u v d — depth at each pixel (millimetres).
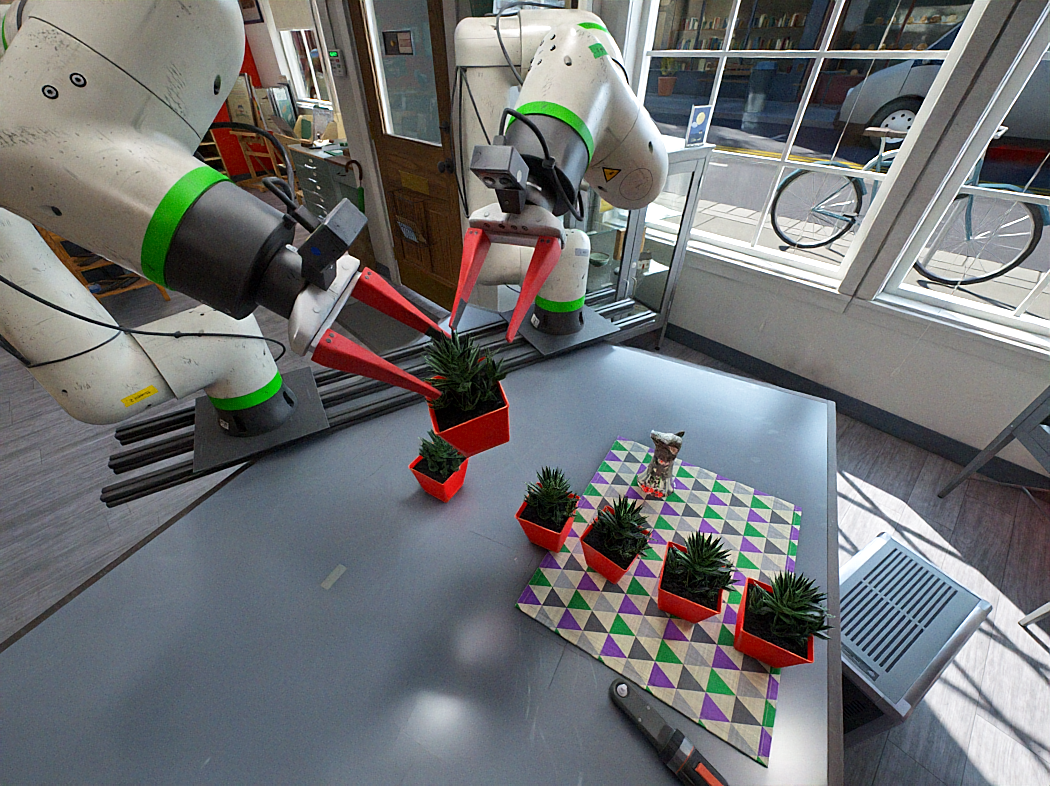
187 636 609
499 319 1230
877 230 1771
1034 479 1767
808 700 540
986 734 1190
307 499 789
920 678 897
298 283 353
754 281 2221
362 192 3117
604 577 662
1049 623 1411
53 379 621
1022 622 1399
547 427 928
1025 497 1794
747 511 751
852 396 2136
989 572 1547
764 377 2420
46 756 508
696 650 582
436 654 587
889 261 1787
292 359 2655
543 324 1164
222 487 814
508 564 686
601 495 782
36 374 618
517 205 437
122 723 531
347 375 1065
